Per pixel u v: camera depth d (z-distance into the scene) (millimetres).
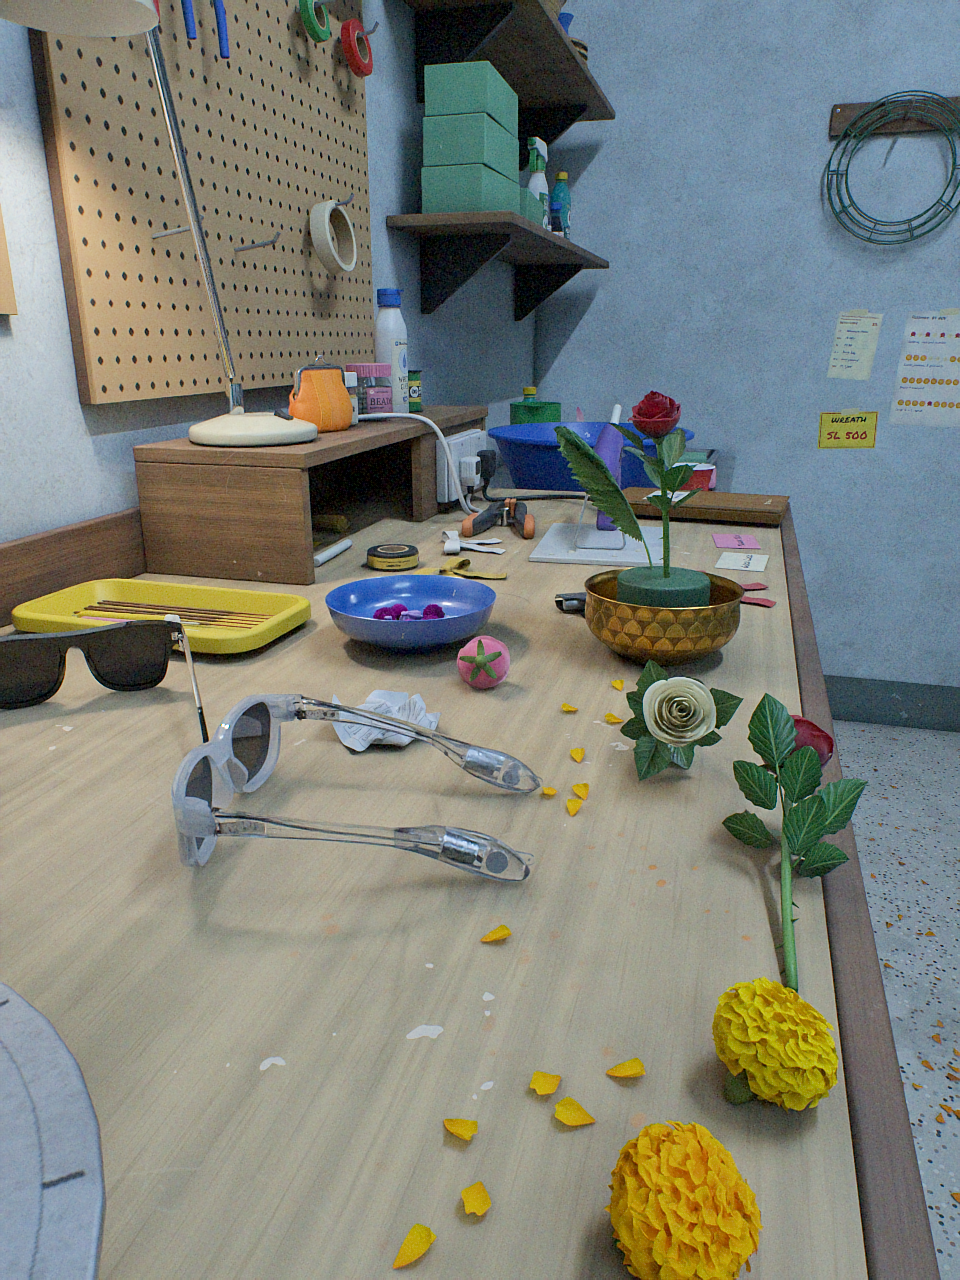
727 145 2358
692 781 514
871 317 2386
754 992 295
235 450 899
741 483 2609
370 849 446
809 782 418
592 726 587
